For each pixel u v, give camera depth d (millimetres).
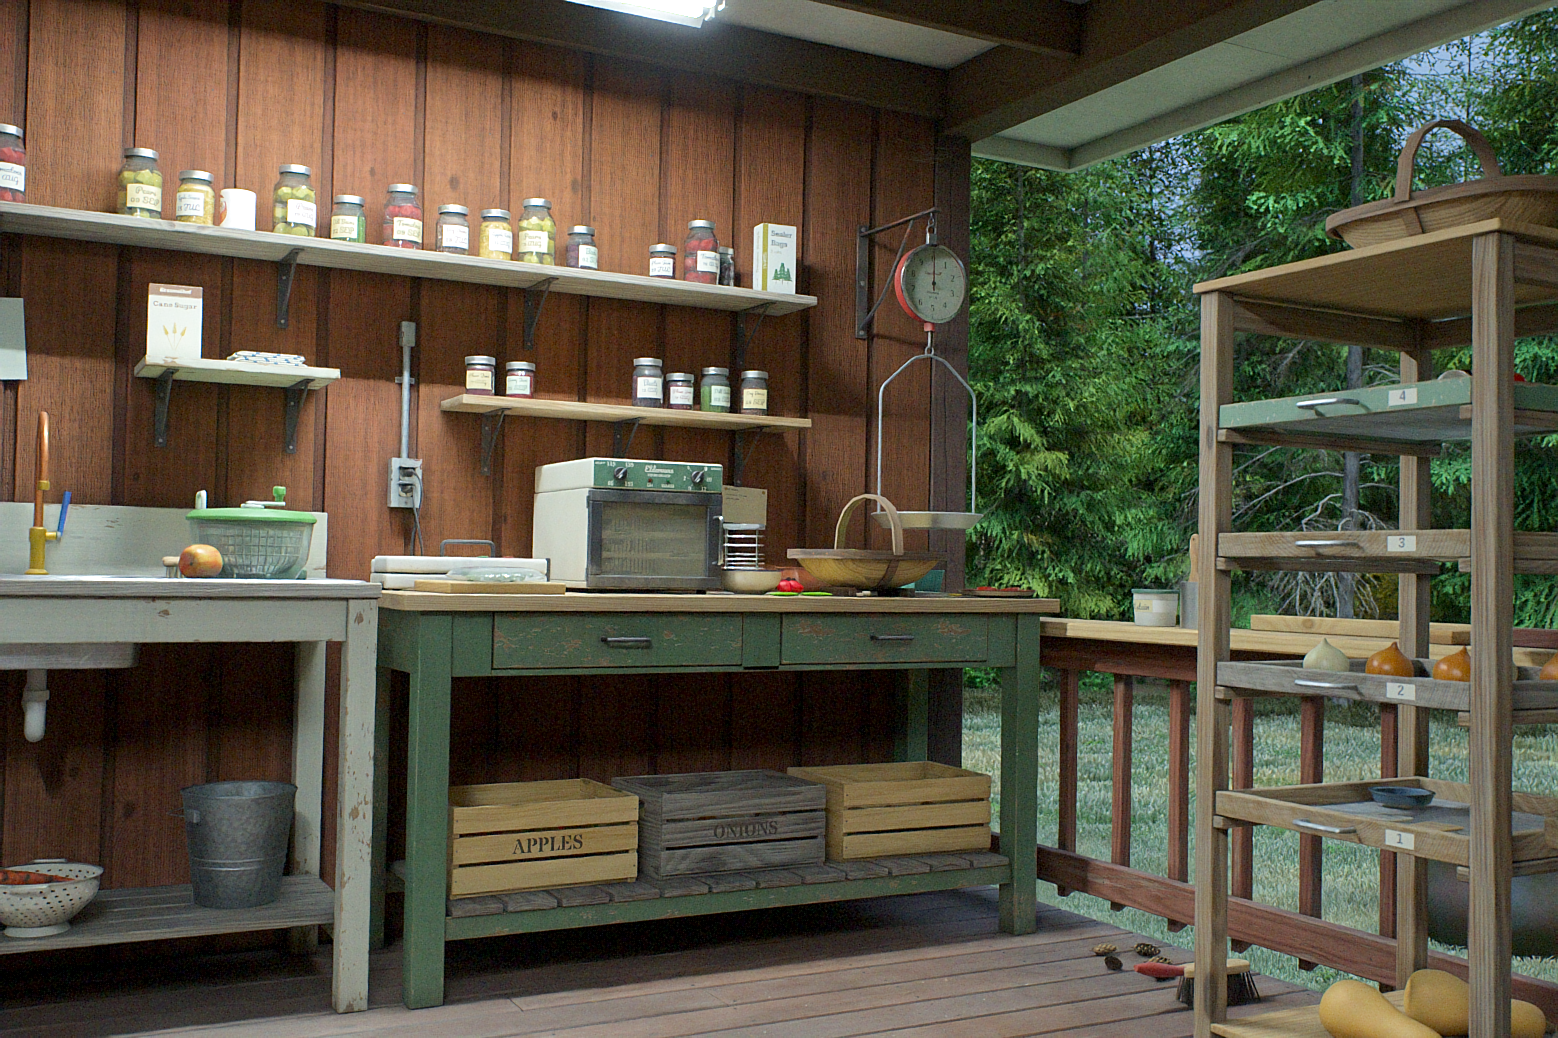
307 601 3064
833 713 4309
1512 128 19642
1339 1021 2430
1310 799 2646
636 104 4049
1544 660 2724
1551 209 2362
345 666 3103
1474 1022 2114
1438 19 3970
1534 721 2204
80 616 2865
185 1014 3053
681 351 4101
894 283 4432
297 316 3619
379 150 3718
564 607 3254
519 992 3255
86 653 2924
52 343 3364
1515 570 2189
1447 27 3944
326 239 3438
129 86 3458
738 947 3675
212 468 3521
